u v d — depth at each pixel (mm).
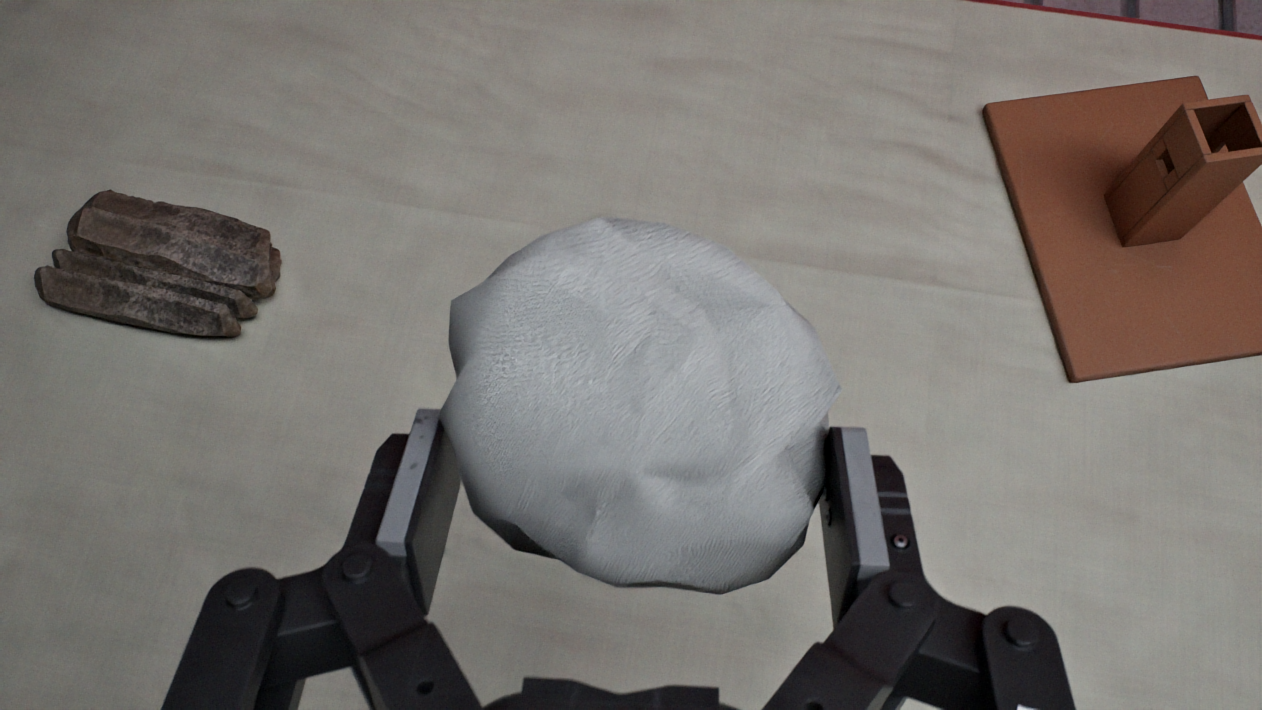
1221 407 487
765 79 553
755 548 193
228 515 469
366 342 499
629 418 174
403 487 188
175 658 446
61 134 542
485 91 551
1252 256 505
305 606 173
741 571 197
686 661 446
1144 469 476
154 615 453
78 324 503
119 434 483
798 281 510
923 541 464
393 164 535
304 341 499
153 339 500
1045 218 513
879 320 503
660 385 174
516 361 179
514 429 180
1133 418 485
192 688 155
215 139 541
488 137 541
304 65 557
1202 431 482
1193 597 455
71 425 484
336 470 476
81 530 467
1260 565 460
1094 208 515
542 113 546
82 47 562
